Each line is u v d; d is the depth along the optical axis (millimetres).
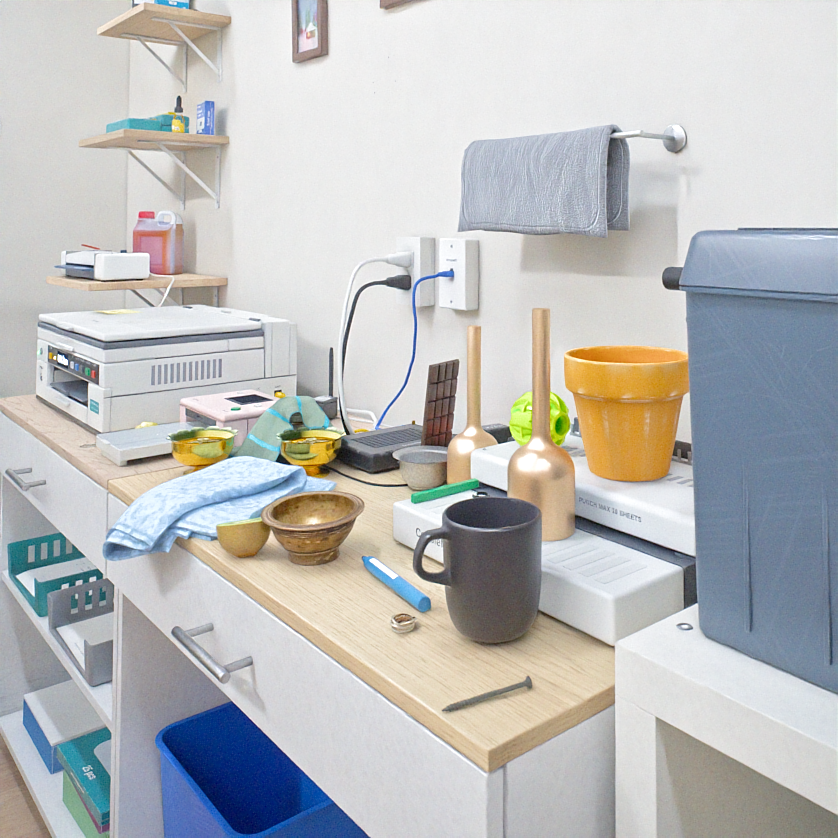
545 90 1290
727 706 563
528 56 1321
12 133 2507
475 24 1420
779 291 591
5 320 2481
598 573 773
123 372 1459
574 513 875
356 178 1687
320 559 909
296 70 1886
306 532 887
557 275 1260
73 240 2607
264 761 1310
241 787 1284
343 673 729
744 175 1028
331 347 1647
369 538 986
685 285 652
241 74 2099
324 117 1788
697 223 1077
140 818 1212
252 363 1611
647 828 609
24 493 1566
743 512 616
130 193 2690
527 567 727
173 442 1212
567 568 784
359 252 1671
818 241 577
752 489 610
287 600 822
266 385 1629
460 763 609
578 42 1241
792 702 556
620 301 1168
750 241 616
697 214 1077
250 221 2039
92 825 1390
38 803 1502
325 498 977
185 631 912
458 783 610
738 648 619
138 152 2645
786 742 531
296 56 1854
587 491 903
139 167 2634
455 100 1455
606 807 662
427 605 799
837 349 563
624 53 1175
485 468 1027
